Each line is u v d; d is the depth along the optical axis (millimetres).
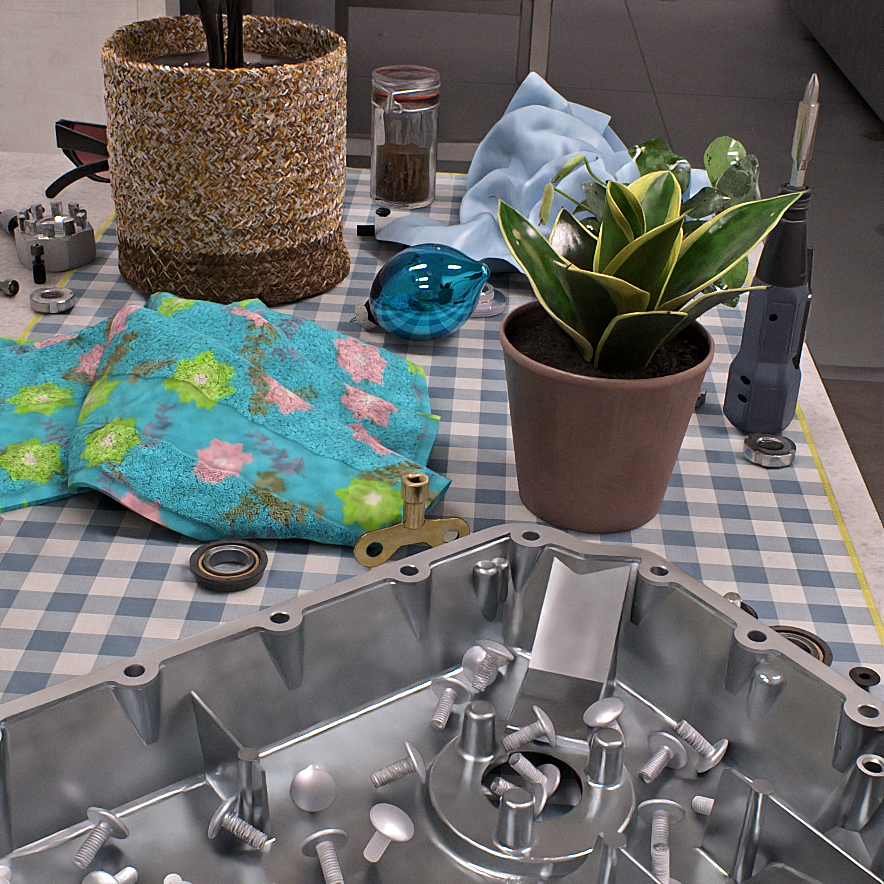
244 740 523
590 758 508
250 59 941
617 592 571
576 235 694
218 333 726
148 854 480
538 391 645
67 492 686
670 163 830
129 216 883
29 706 480
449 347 860
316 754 529
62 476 691
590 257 689
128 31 902
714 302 611
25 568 636
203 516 654
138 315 723
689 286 662
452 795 501
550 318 709
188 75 814
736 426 779
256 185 851
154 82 825
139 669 503
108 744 494
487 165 1023
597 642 563
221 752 499
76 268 946
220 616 610
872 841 463
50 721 482
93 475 655
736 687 534
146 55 922
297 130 848
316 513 650
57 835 485
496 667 560
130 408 681
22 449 699
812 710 511
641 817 506
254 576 625
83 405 709
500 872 478
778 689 520
